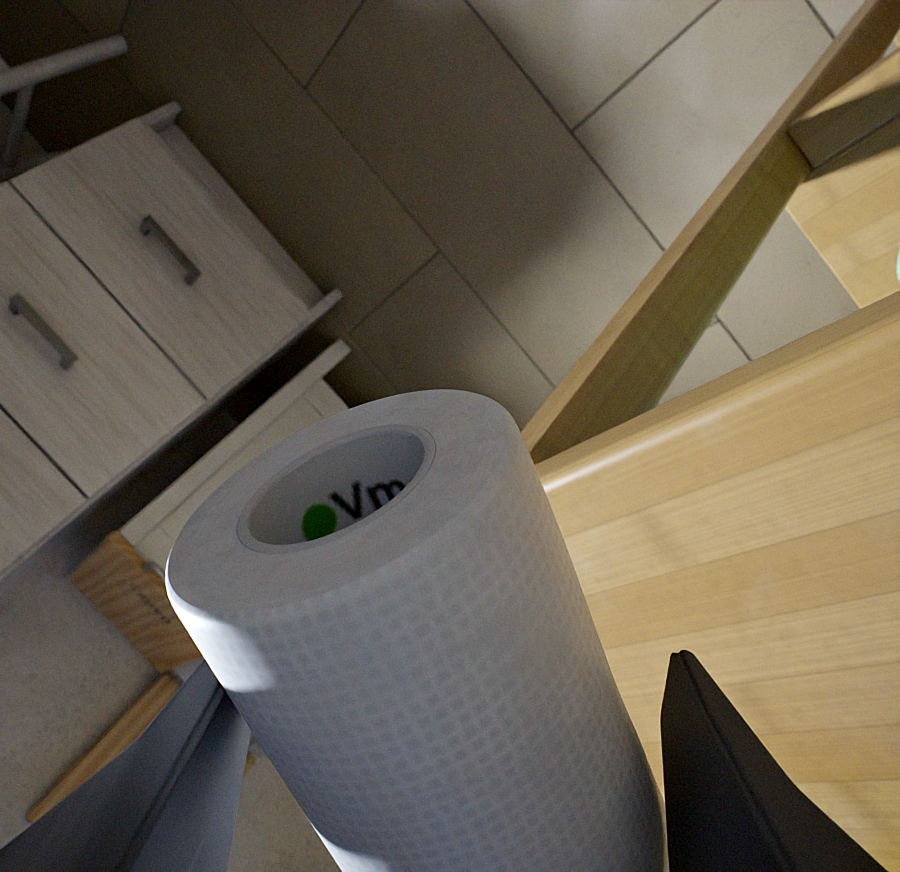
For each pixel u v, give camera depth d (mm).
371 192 1299
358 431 111
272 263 1459
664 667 239
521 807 95
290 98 1275
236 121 1363
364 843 96
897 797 219
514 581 90
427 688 86
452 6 1049
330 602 81
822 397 163
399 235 1320
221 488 111
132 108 1478
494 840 95
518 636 90
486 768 91
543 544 95
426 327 1408
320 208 1377
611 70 990
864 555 179
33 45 1521
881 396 156
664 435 190
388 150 1234
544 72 1036
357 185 1306
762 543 192
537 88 1055
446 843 94
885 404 157
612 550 221
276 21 1204
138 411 1181
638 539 214
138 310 1230
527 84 1057
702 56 927
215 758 102
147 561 1227
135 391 1188
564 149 1083
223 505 107
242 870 1458
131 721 1409
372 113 1210
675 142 1000
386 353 1501
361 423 113
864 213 456
